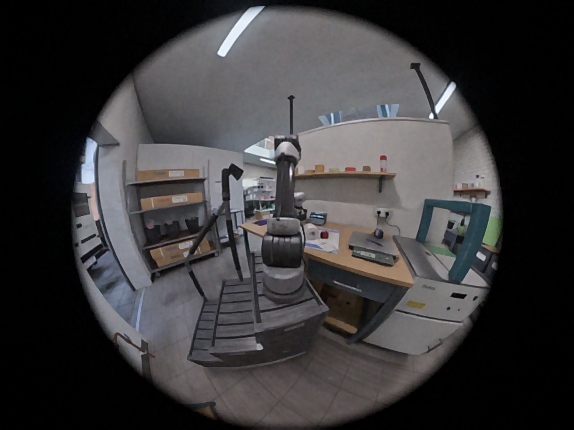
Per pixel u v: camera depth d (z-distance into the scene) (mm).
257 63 517
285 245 296
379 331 369
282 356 368
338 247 634
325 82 795
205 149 1698
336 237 780
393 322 317
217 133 2030
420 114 612
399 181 684
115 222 409
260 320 251
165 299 691
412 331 218
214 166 1960
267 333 222
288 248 293
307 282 422
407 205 671
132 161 609
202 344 291
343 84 759
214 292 1055
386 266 392
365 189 922
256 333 205
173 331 413
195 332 348
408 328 243
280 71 666
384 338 336
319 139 1096
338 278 501
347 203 1075
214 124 1636
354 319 599
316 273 590
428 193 509
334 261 495
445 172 345
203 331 372
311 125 2011
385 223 843
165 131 1186
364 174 787
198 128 1591
